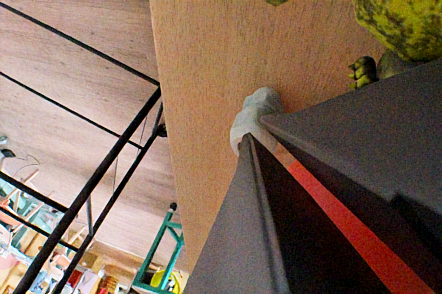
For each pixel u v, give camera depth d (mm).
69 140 2070
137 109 1563
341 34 113
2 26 1376
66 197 3075
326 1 105
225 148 190
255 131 118
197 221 291
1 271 3350
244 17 120
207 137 188
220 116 170
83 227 3683
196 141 194
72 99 1677
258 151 68
